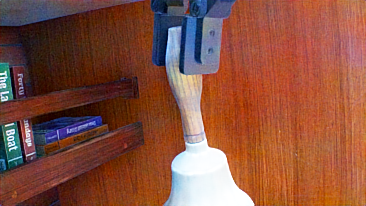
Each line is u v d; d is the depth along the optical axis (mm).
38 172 546
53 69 904
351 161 640
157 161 814
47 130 671
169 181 809
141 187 844
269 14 663
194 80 273
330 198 666
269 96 687
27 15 779
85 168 644
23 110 535
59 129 669
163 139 799
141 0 769
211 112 742
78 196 936
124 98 809
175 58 268
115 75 826
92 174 902
